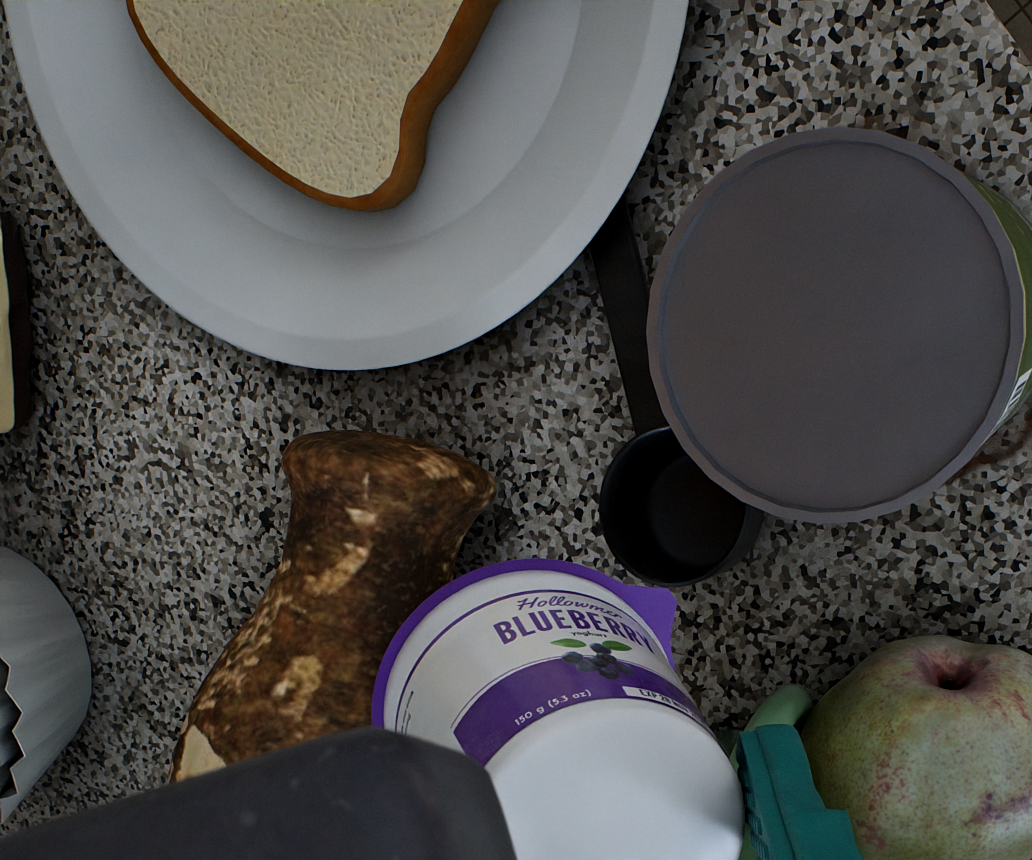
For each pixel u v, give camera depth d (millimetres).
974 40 327
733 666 411
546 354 396
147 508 468
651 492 396
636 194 370
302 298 405
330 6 364
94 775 524
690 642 413
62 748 507
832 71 341
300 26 369
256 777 59
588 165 357
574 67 360
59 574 493
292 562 387
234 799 59
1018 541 368
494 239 379
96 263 440
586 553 415
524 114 372
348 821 58
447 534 392
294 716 383
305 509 381
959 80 332
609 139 351
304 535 382
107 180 410
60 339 456
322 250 406
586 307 387
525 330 396
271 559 457
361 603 382
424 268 392
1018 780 326
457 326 385
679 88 356
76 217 436
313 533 380
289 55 373
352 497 371
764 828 212
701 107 356
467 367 407
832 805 348
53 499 482
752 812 232
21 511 489
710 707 419
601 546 412
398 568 383
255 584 464
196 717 400
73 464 473
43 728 468
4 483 487
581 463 405
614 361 390
